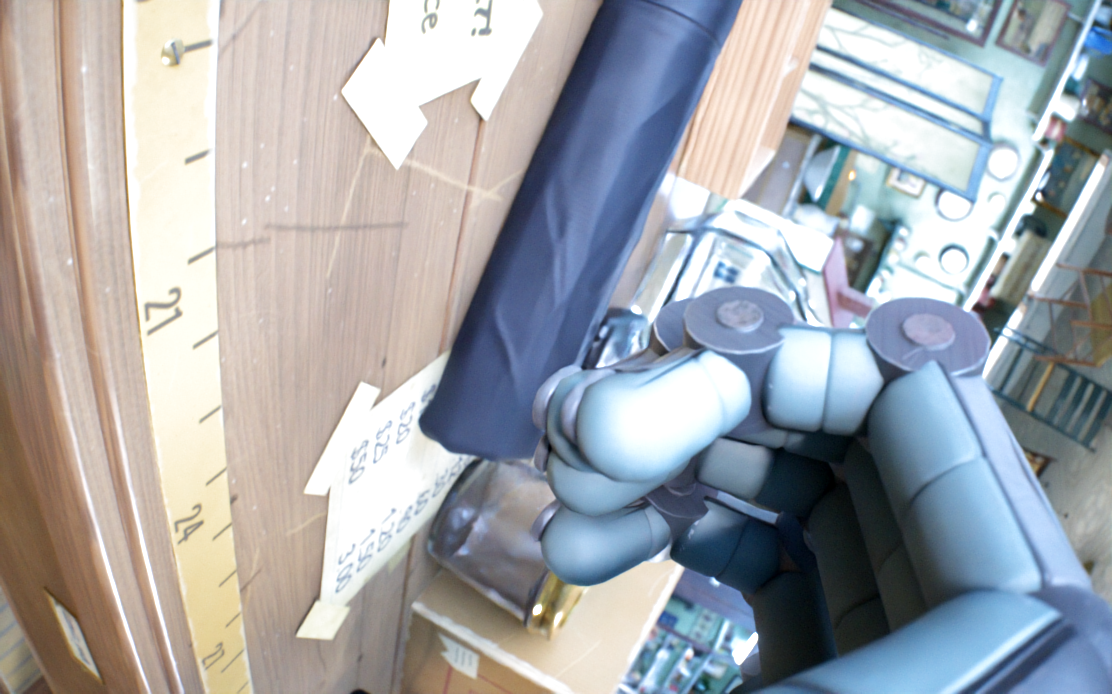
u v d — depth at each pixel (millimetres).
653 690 11012
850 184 6695
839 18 4588
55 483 181
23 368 160
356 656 412
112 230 149
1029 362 6502
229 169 174
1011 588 68
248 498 244
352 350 268
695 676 10062
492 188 313
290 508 274
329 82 193
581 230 317
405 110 229
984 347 94
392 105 222
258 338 214
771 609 143
